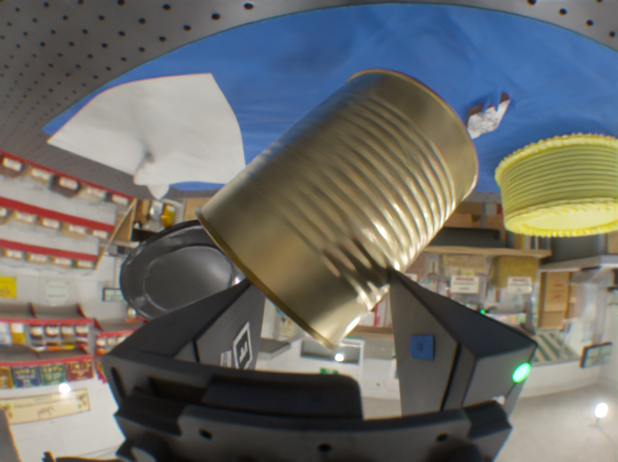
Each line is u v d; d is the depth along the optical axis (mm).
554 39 105
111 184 614
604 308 771
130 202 1704
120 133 325
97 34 141
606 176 175
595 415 1849
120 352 54
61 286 1581
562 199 219
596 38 78
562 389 3196
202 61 198
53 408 1245
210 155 410
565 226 320
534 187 254
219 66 206
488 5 107
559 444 1709
